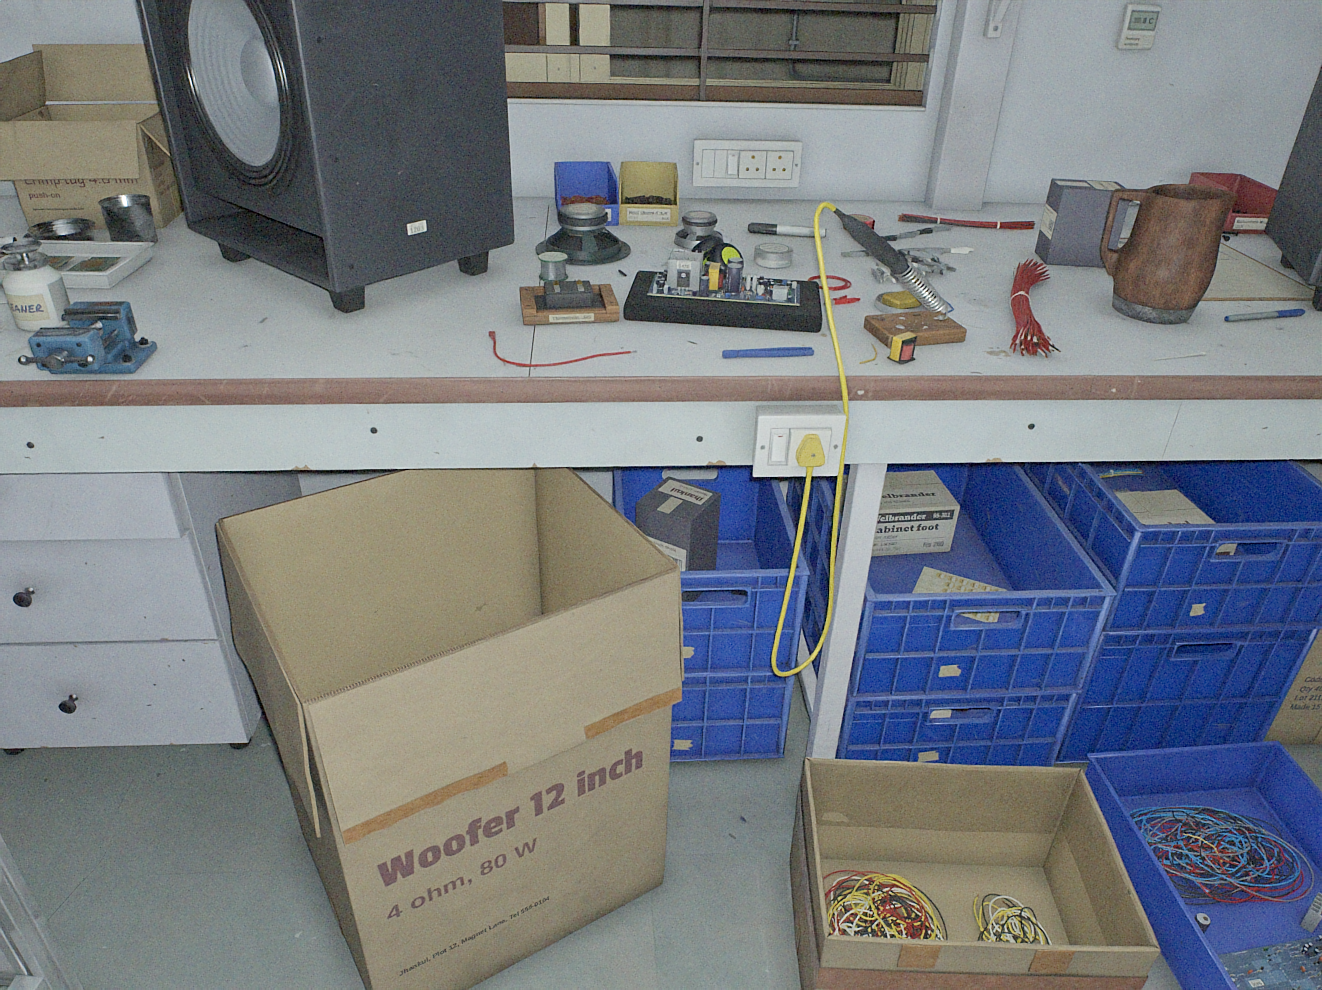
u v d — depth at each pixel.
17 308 1.198
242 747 1.713
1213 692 1.673
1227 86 1.822
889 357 1.211
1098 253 1.558
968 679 1.564
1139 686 1.651
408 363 1.163
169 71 1.338
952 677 1.563
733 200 1.859
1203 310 1.412
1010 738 1.653
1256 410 1.249
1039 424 1.236
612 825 1.353
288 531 1.298
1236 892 1.495
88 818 1.574
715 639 1.573
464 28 1.229
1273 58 1.799
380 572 1.413
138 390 1.108
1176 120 1.850
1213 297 1.454
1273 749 1.645
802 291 1.353
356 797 1.033
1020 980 1.205
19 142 1.493
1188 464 1.937
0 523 1.324
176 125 1.372
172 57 1.318
